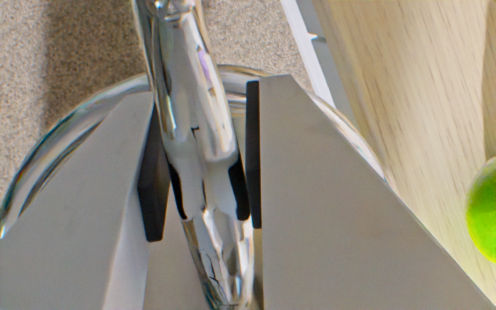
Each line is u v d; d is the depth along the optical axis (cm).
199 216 13.5
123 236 11.9
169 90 13.0
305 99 15.1
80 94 121.9
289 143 13.7
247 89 15.8
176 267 17.3
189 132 13.1
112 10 120.5
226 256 13.9
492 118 54.8
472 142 54.8
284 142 13.7
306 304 10.2
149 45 13.6
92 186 13.0
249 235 14.0
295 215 11.8
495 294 57.4
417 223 11.5
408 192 54.5
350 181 12.5
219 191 13.4
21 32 117.8
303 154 13.3
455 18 52.8
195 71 13.0
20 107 120.1
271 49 127.4
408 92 53.1
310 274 10.7
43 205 12.6
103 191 12.8
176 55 13.0
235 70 24.7
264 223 11.7
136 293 12.4
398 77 52.8
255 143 14.1
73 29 119.7
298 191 12.4
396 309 10.0
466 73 53.7
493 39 53.7
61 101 121.5
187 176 13.3
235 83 24.6
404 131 53.6
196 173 13.3
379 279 10.5
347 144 13.5
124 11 120.9
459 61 53.5
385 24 51.9
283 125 14.2
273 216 11.8
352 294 10.3
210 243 13.8
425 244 11.1
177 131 13.1
